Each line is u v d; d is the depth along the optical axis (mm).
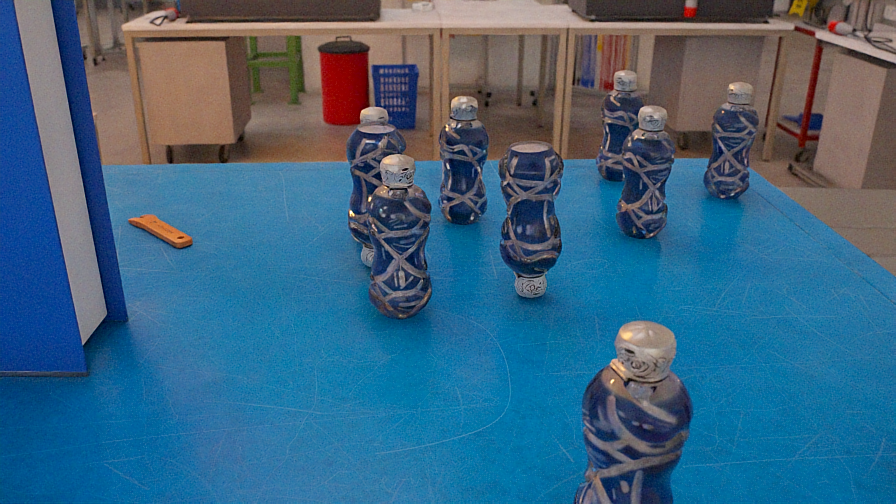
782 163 4276
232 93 4086
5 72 410
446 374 494
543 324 554
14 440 428
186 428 441
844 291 604
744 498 389
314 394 473
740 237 704
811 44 8254
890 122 3458
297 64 5781
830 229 723
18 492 389
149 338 533
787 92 5988
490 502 387
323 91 4943
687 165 902
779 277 627
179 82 3982
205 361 506
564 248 679
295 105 5464
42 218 444
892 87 3392
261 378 489
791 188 1631
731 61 4257
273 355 514
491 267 642
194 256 659
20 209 442
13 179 434
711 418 452
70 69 481
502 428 443
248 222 731
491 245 684
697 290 605
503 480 402
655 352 303
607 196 803
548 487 397
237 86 4215
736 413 456
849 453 421
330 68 4829
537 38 5727
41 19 450
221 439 432
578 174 869
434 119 4106
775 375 494
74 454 418
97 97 5706
